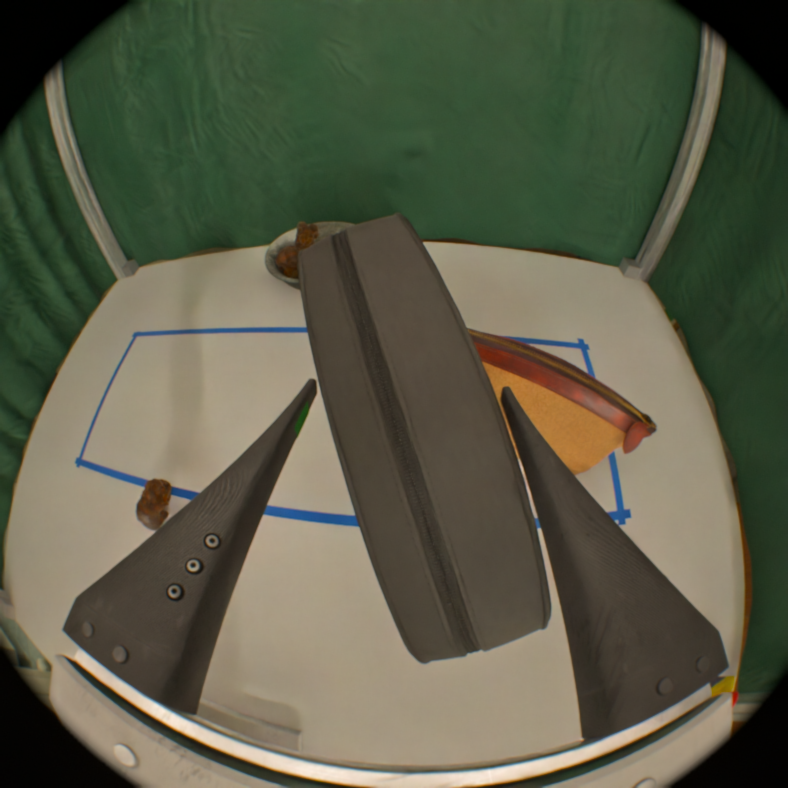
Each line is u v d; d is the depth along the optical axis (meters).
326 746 0.192
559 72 0.313
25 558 0.233
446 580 0.111
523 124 0.416
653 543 0.312
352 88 0.387
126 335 0.528
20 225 0.255
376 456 0.127
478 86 0.375
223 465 0.383
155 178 0.482
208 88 0.332
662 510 0.336
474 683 0.243
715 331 0.409
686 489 0.347
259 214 0.603
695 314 0.480
